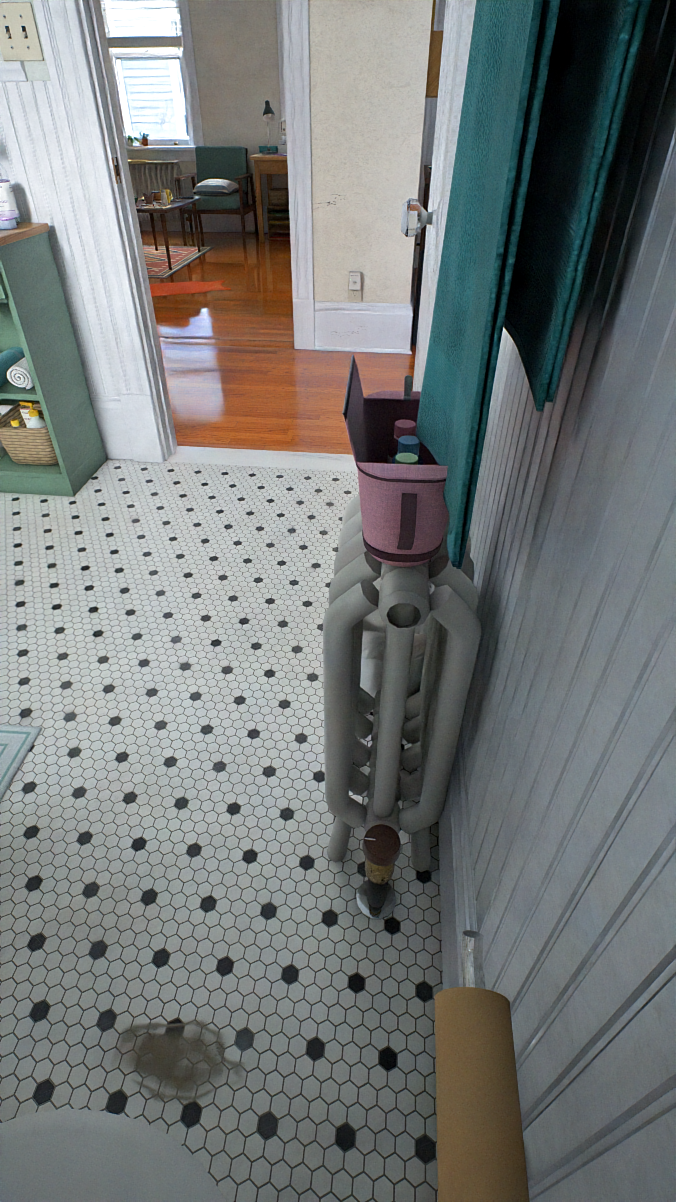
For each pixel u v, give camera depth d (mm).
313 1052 868
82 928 1000
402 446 734
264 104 6165
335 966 956
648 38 398
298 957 966
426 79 2683
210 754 1272
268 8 5710
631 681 350
